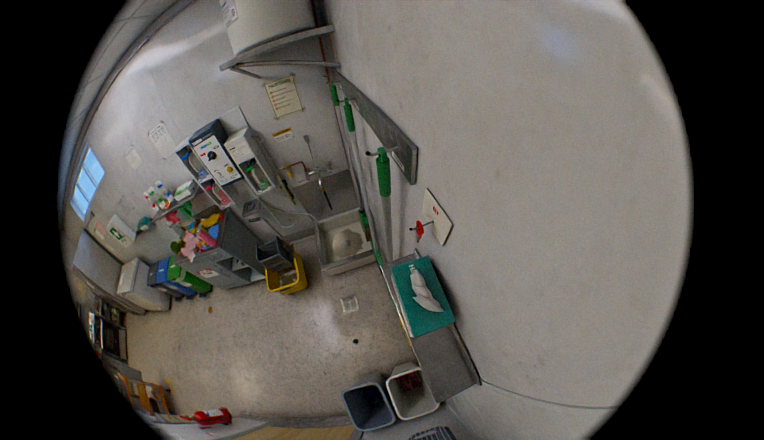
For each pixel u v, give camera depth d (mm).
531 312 126
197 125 889
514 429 101
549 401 65
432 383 279
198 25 436
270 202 1657
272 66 880
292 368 1250
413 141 300
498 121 124
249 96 952
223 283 1593
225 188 1232
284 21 461
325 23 677
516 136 112
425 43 162
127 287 810
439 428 404
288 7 428
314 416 916
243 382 1059
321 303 1701
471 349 282
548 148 88
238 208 1552
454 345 330
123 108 373
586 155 61
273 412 881
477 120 147
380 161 357
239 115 1000
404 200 464
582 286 71
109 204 603
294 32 527
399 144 335
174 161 942
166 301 1451
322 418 888
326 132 1374
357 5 267
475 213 197
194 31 448
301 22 513
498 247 169
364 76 426
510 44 78
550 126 80
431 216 314
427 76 190
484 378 233
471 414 321
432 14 126
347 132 1248
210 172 1043
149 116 598
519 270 142
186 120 817
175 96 658
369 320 1564
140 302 1038
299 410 946
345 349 1391
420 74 202
